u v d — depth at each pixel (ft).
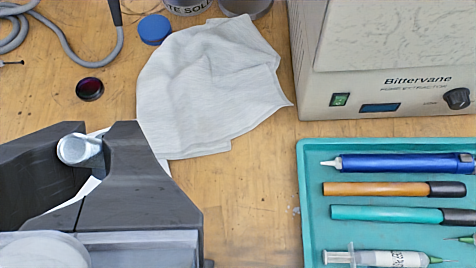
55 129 0.489
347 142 1.260
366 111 1.282
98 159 0.470
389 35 0.908
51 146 0.449
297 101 1.349
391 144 1.260
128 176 0.366
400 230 1.165
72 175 0.483
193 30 1.482
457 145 1.257
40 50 1.551
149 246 0.277
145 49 1.539
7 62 1.485
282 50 1.514
